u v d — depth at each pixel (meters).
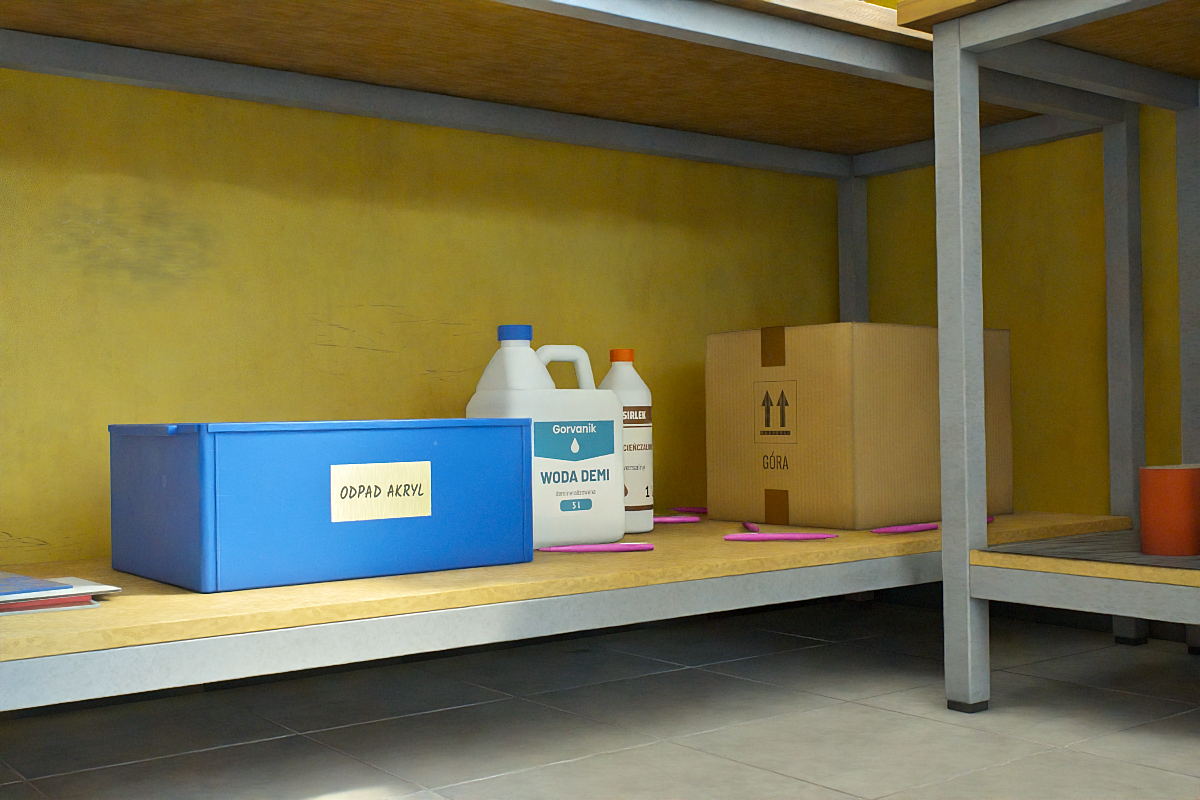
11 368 1.684
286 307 1.908
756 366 2.034
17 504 1.685
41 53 1.627
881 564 1.701
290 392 1.910
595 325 2.242
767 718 1.614
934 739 1.497
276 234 1.901
